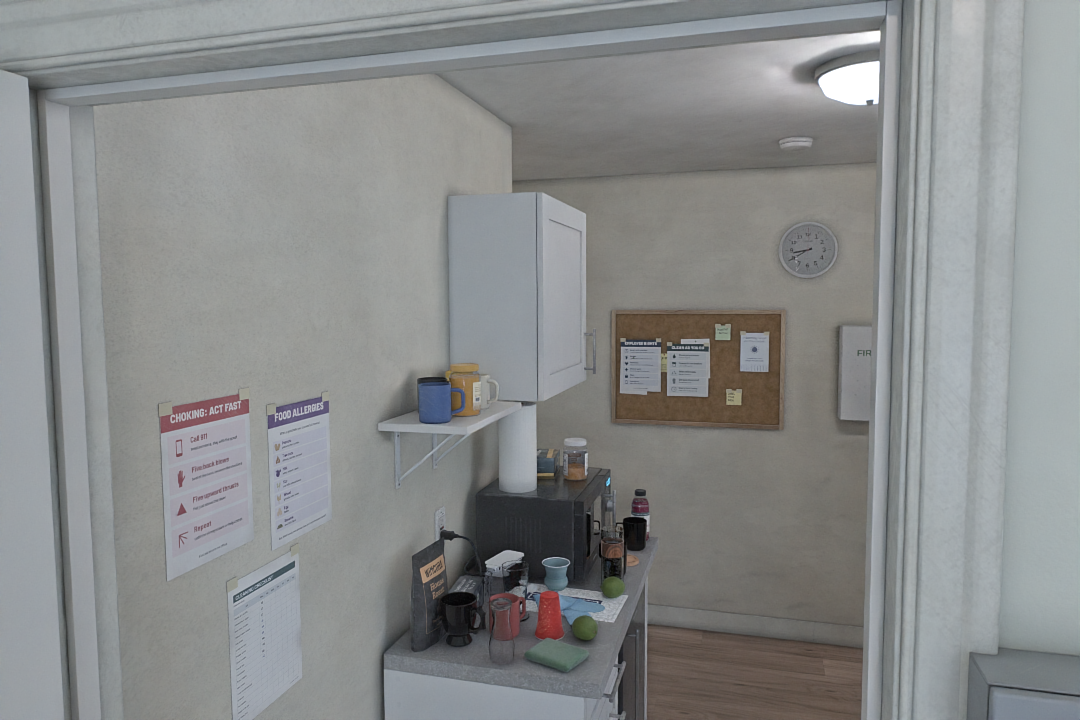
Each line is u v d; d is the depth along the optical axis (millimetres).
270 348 1446
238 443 1357
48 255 862
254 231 1394
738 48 1961
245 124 1365
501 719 1810
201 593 1274
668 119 2743
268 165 1432
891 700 604
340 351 1692
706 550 4031
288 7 693
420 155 2081
